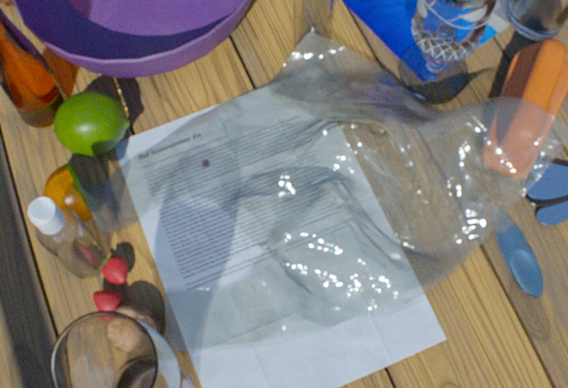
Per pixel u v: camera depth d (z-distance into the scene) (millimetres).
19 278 617
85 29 720
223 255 624
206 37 623
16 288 613
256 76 697
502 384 574
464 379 577
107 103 627
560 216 626
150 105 686
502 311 600
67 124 617
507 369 579
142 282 615
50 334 596
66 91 694
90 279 616
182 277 616
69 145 627
